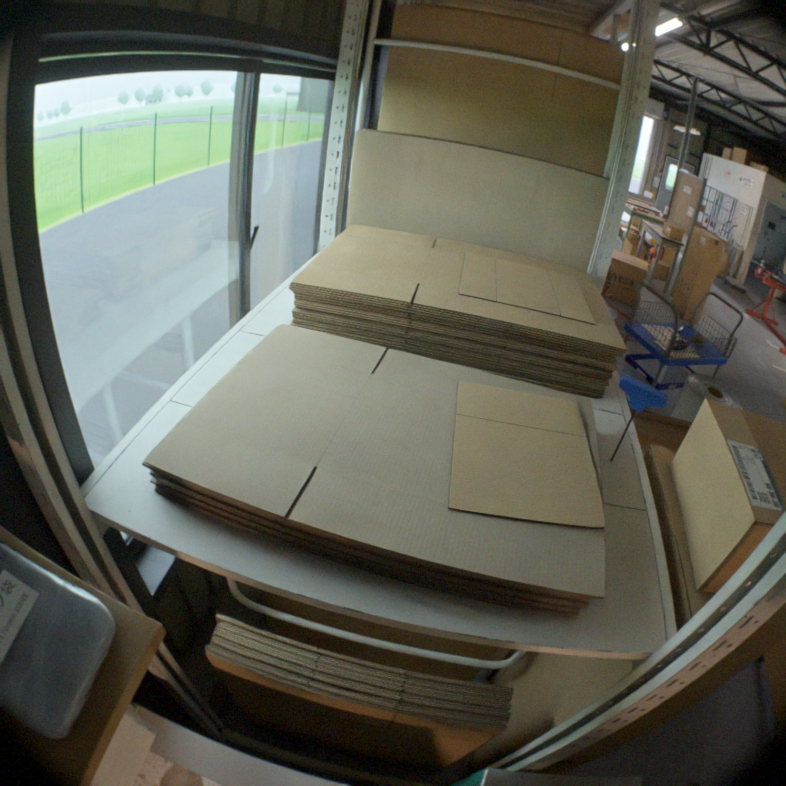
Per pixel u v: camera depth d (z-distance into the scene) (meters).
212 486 0.574
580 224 1.386
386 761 1.283
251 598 1.601
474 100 1.481
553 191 1.349
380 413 0.746
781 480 0.549
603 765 1.248
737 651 0.551
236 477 0.594
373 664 0.918
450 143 1.336
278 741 1.297
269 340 0.885
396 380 0.827
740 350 4.840
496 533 0.573
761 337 5.462
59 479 0.535
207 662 1.340
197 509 0.608
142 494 0.612
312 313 0.987
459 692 0.877
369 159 1.415
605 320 1.007
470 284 1.048
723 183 8.608
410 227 1.520
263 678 0.877
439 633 0.518
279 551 0.580
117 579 0.636
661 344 2.714
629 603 0.553
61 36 0.328
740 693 1.425
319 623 1.425
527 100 1.437
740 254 7.857
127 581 0.759
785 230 9.903
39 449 0.444
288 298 1.184
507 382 0.866
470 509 0.599
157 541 0.553
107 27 0.378
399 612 0.529
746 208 7.462
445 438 0.715
